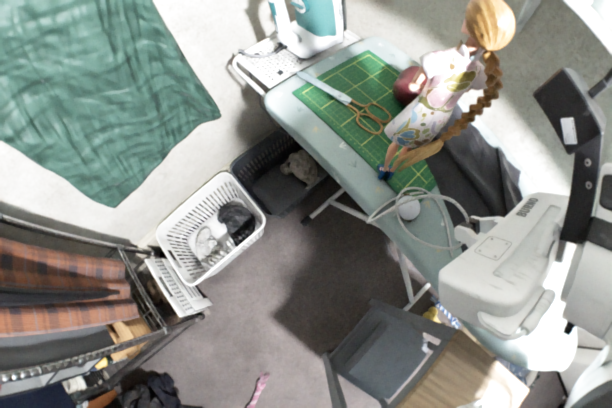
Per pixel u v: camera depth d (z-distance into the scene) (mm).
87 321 412
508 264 143
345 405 553
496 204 349
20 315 214
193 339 1069
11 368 136
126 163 535
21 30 107
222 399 982
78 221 598
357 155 380
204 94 552
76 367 428
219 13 462
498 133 415
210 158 954
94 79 303
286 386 1011
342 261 1177
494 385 352
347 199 1259
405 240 345
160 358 1030
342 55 443
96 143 421
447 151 380
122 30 281
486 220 219
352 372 815
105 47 269
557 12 135
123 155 513
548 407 800
